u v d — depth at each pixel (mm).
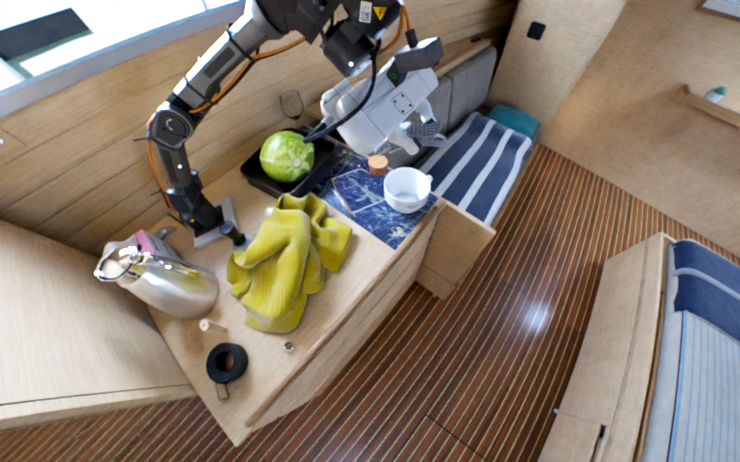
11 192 364
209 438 626
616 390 765
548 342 1197
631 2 1030
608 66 1309
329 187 711
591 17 896
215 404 424
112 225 559
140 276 366
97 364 297
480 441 976
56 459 233
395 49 960
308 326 514
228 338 495
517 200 1706
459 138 1173
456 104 1188
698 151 1248
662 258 935
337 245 580
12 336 225
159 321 508
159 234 589
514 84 1377
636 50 1156
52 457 227
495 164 1082
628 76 1270
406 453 963
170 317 514
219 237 622
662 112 1263
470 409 1053
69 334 293
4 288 255
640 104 1323
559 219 1619
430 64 224
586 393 891
